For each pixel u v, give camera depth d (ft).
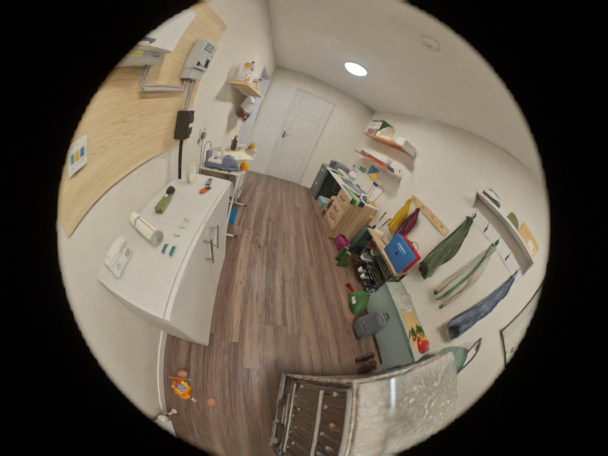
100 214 0.526
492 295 1.265
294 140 9.430
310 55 3.655
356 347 3.645
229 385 1.781
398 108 5.373
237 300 3.667
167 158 1.746
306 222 7.979
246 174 9.649
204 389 1.394
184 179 2.280
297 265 5.558
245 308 3.591
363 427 0.340
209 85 1.791
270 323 3.539
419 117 4.659
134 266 0.868
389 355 3.084
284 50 3.543
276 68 5.828
